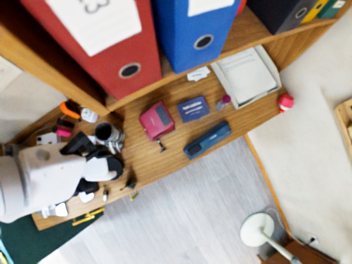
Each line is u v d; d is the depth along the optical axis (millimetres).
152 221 1352
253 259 1275
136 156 668
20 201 147
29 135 684
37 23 111
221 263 1279
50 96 570
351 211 500
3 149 599
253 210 1355
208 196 1383
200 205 1371
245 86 687
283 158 1011
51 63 122
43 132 685
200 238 1324
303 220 986
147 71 213
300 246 1010
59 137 664
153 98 703
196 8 134
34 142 678
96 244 1312
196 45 198
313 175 764
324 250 755
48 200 211
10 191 135
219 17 160
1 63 296
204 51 221
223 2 138
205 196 1383
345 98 431
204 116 690
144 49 168
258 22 273
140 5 112
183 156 666
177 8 126
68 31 99
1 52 74
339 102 466
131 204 1376
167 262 1288
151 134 634
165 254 1302
